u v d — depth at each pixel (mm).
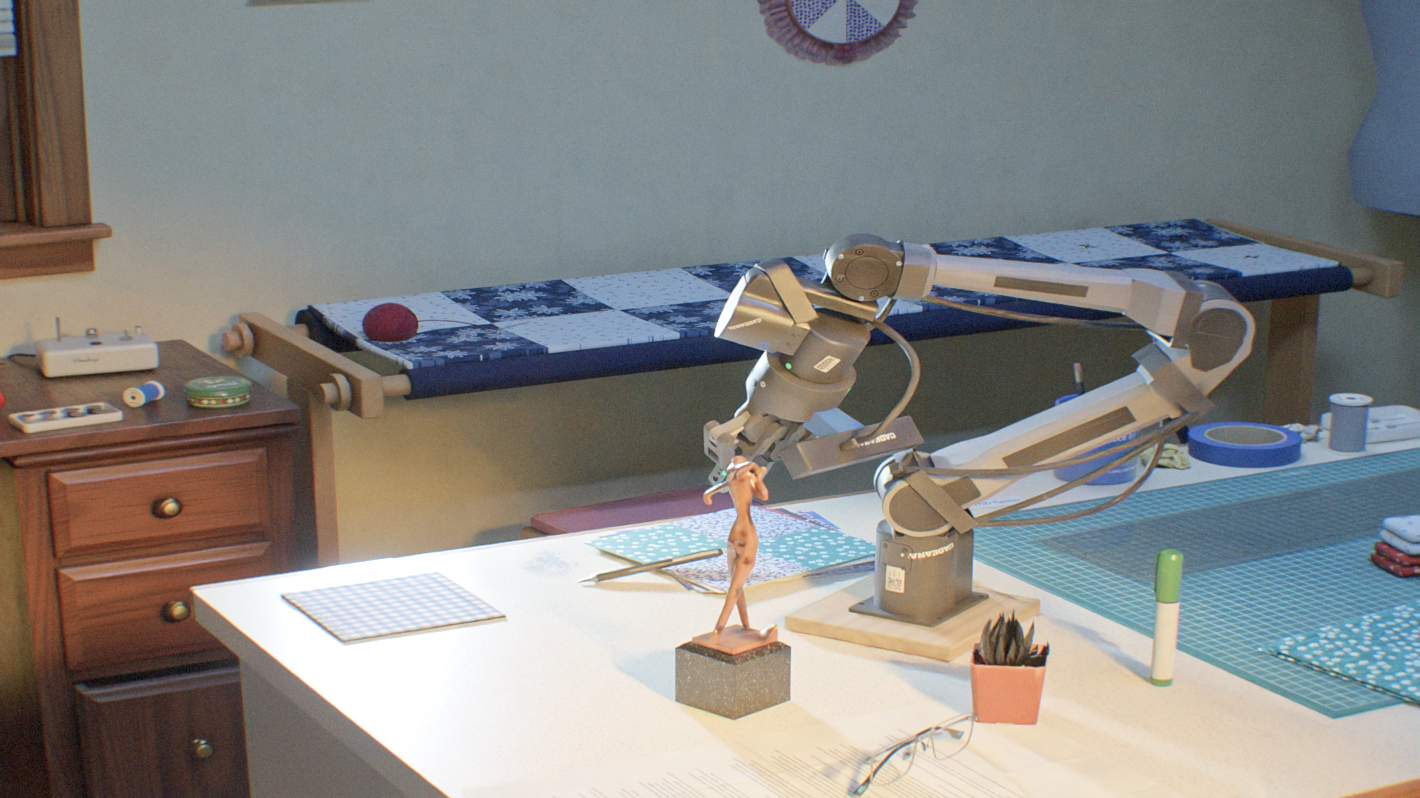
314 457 3638
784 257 4153
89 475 3309
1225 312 2090
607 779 1881
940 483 2136
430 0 3840
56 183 3651
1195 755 1924
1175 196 4592
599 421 4197
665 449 4271
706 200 4161
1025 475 2155
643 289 3954
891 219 4333
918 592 2177
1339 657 2102
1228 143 4610
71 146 3644
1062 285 2100
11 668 3501
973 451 2159
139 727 3390
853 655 2139
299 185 3838
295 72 3780
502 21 3904
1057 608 2254
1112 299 2105
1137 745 1944
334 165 3854
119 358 3563
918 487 2133
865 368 4401
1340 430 2730
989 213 4419
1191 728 1977
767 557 2373
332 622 2207
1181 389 2113
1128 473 2632
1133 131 4505
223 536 3439
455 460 4100
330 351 3576
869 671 2103
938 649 2124
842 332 2115
